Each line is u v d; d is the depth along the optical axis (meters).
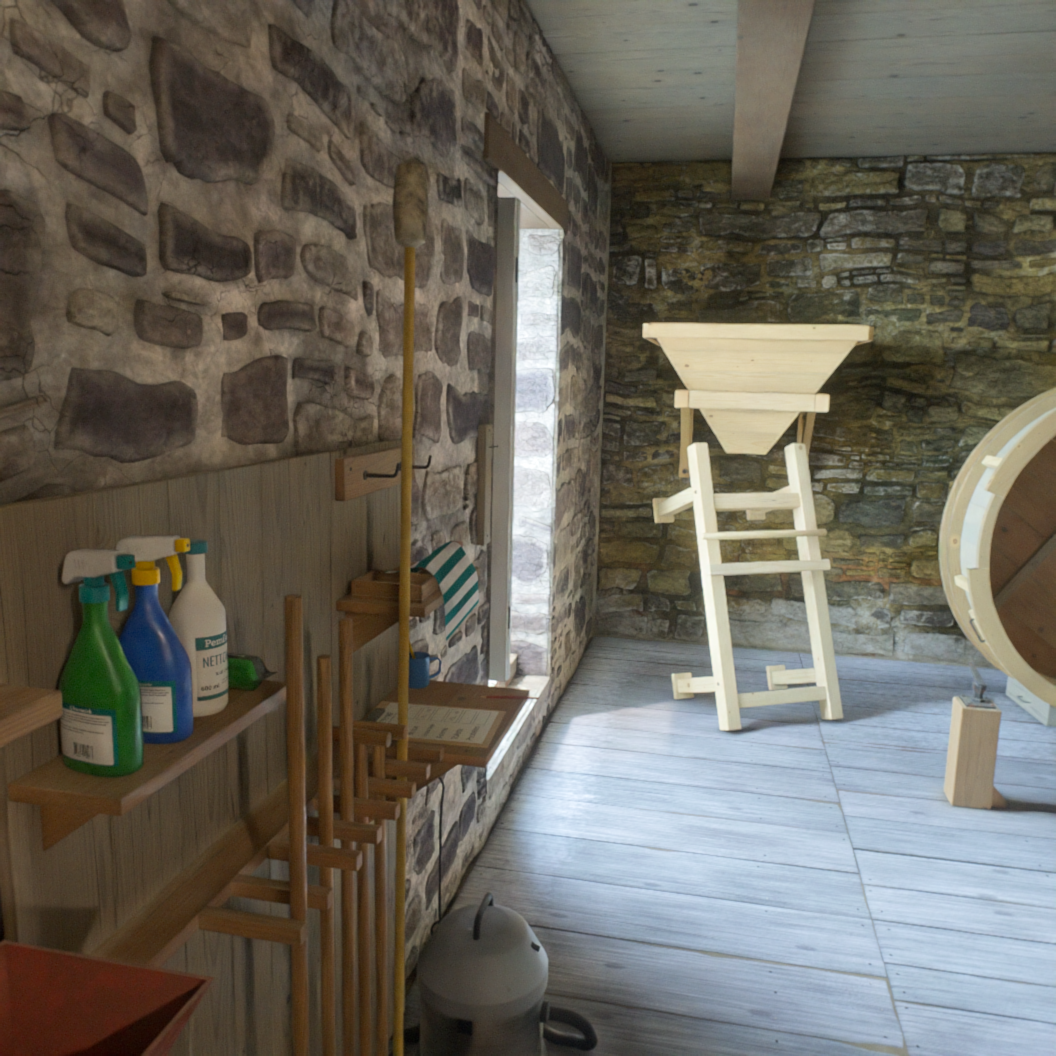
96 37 1.173
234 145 1.512
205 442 1.499
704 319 6.012
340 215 1.939
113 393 1.254
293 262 1.732
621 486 6.316
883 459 5.906
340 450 1.938
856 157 5.705
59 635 1.132
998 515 5.218
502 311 3.362
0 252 1.045
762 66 3.404
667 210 5.973
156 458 1.376
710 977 2.778
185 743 1.187
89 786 1.057
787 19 2.960
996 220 5.558
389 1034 2.475
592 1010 2.619
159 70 1.311
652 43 3.890
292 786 1.279
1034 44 3.783
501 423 3.426
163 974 0.702
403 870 1.948
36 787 1.052
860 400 5.893
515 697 2.294
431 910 2.930
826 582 6.109
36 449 1.132
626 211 6.049
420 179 1.757
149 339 1.325
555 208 4.224
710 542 4.859
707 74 4.262
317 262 1.849
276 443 1.735
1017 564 5.250
